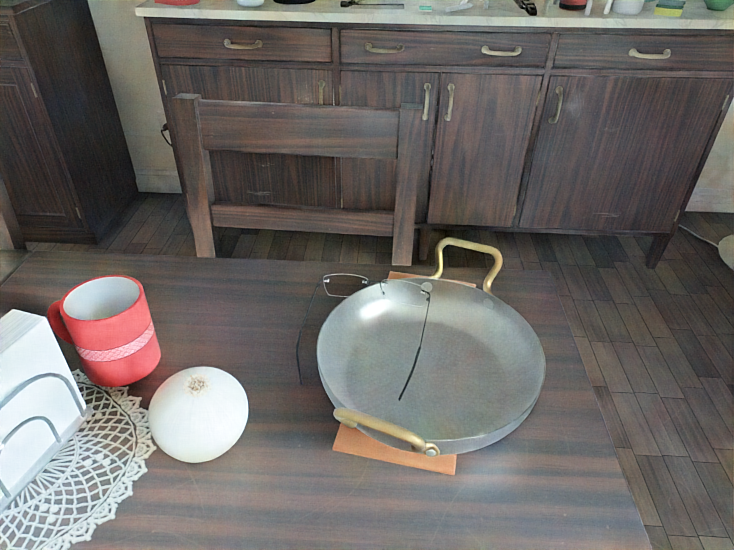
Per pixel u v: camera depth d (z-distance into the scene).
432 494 0.501
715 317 1.858
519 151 1.808
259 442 0.543
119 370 0.582
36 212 2.065
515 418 0.507
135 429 0.555
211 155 1.877
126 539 0.466
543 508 0.492
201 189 0.930
